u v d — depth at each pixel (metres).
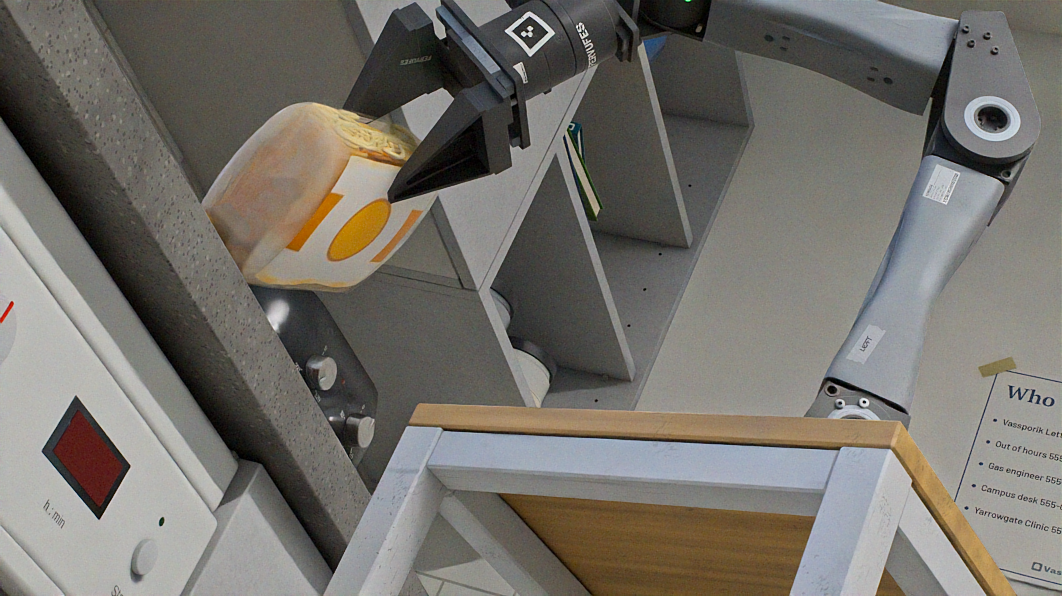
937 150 1.269
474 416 1.037
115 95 0.882
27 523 0.918
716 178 2.714
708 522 1.015
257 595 1.134
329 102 1.807
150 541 1.011
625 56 1.340
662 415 0.963
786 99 2.798
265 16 1.730
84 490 0.954
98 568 0.979
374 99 1.331
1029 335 2.463
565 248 2.317
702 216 2.678
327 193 1.237
